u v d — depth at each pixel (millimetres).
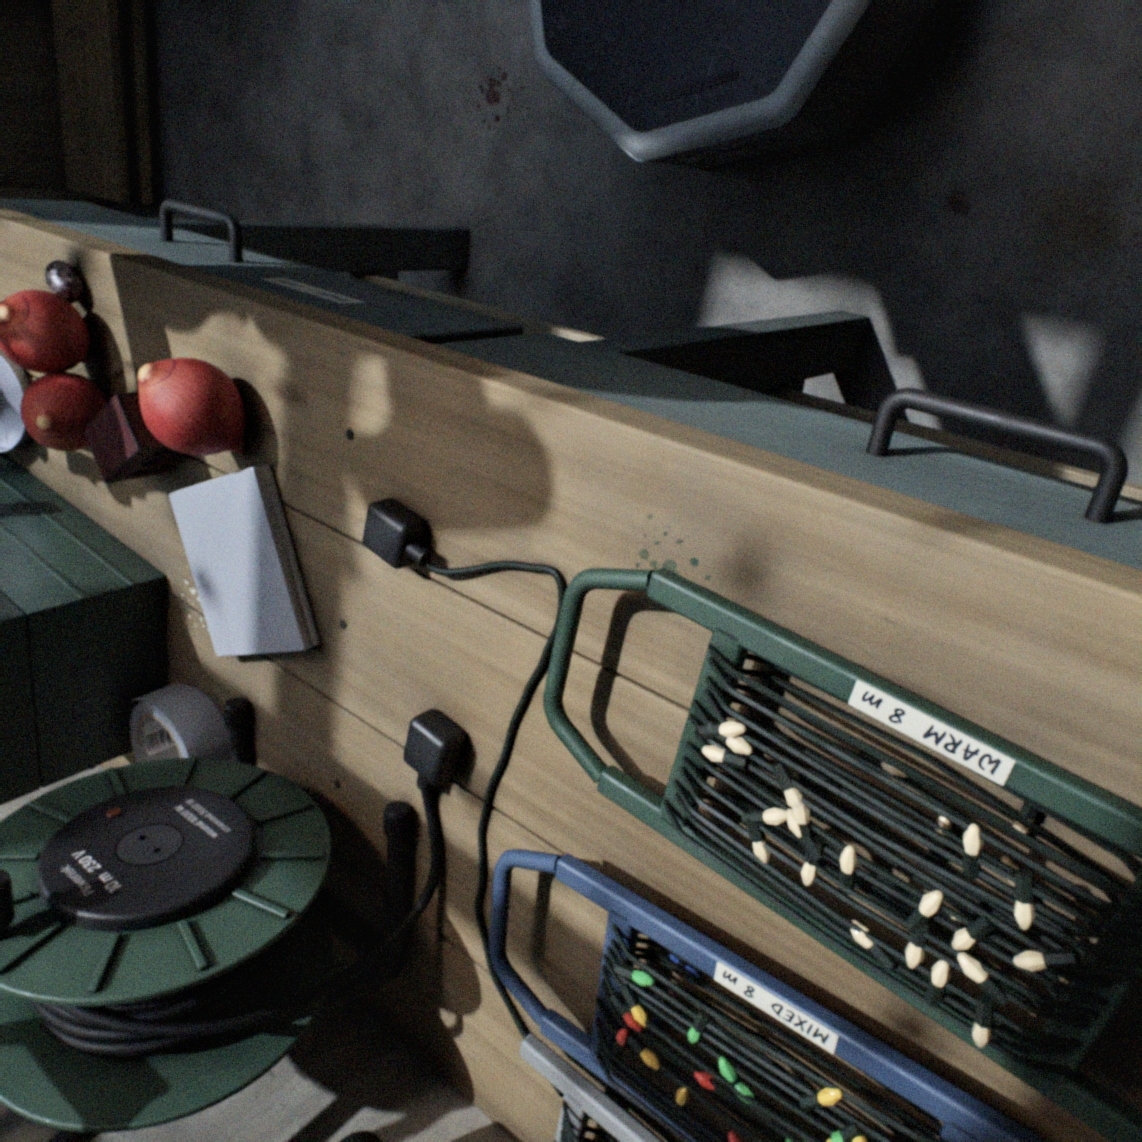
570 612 520
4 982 570
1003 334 1181
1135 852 364
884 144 1213
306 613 736
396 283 1502
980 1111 439
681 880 566
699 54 1070
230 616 788
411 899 755
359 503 671
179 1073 644
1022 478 542
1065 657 397
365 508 668
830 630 463
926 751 447
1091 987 387
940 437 1031
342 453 669
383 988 817
